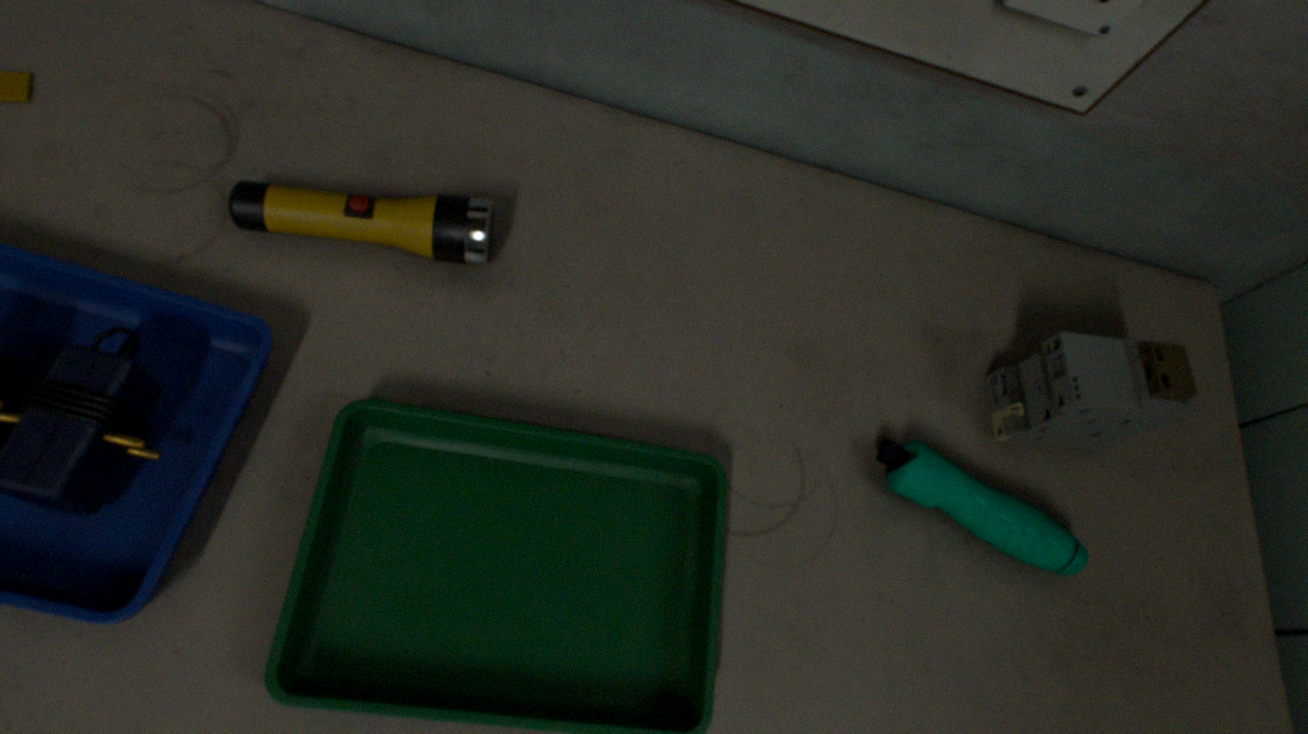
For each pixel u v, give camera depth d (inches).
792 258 20.39
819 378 19.20
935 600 17.68
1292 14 15.73
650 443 17.55
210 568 14.60
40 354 15.27
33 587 13.69
